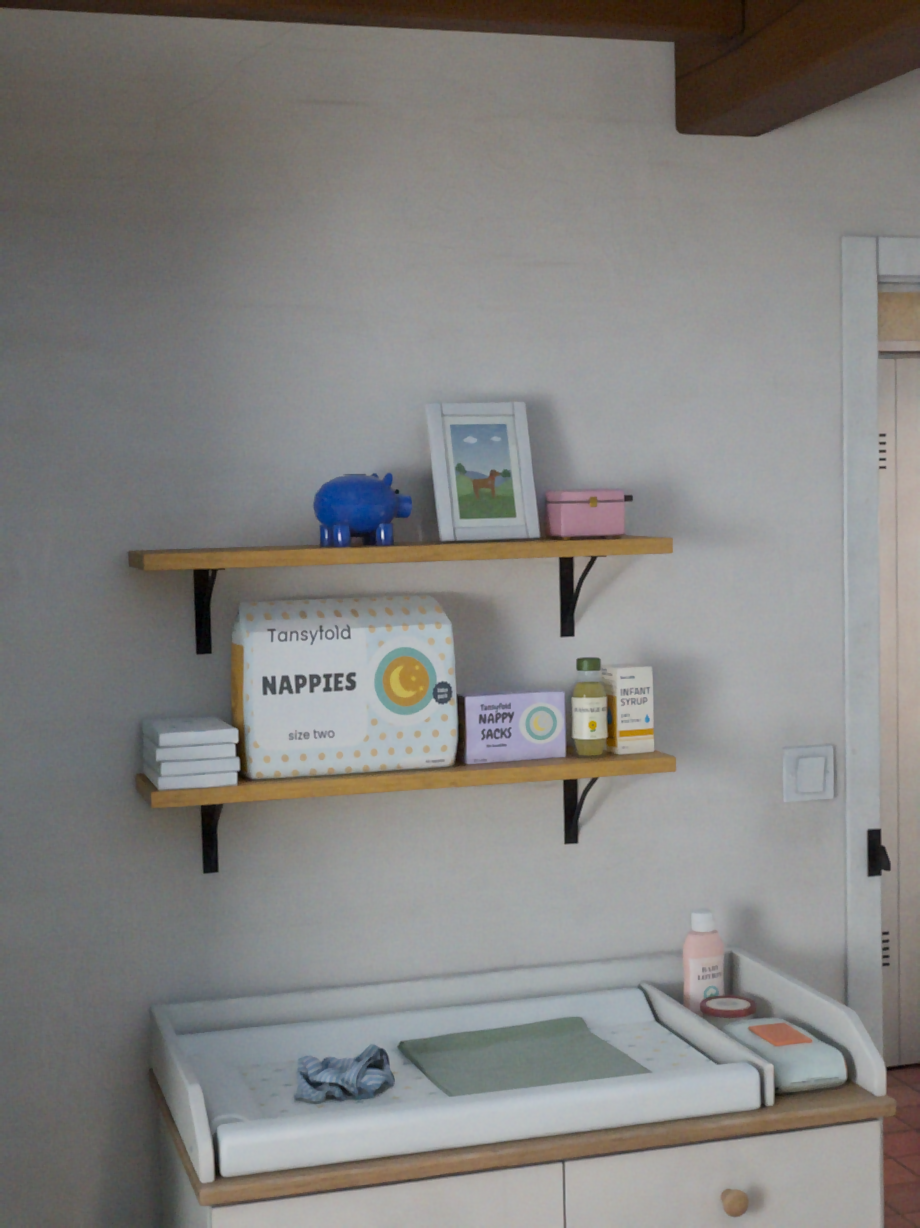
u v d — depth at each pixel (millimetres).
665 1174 2307
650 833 2800
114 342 2529
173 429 2559
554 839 2756
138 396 2543
